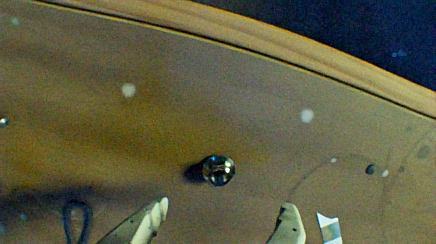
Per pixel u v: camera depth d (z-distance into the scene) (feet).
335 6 3.079
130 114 0.450
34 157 0.475
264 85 0.437
